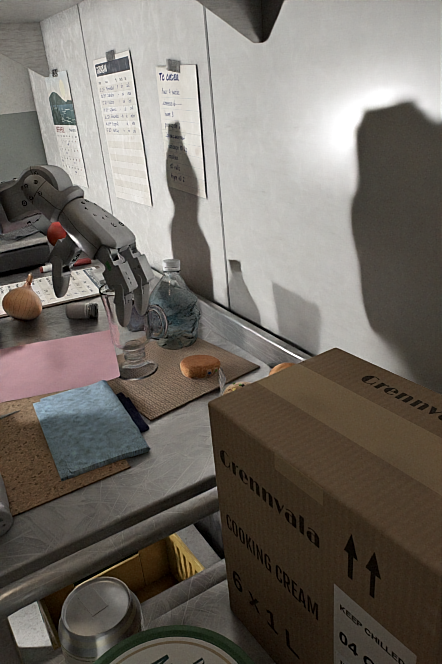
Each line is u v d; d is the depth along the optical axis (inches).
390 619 13.10
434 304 23.93
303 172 28.84
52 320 45.92
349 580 14.04
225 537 20.08
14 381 36.48
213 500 22.97
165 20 36.34
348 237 27.34
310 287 31.14
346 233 27.38
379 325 27.23
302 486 14.61
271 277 34.26
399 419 16.17
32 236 59.38
